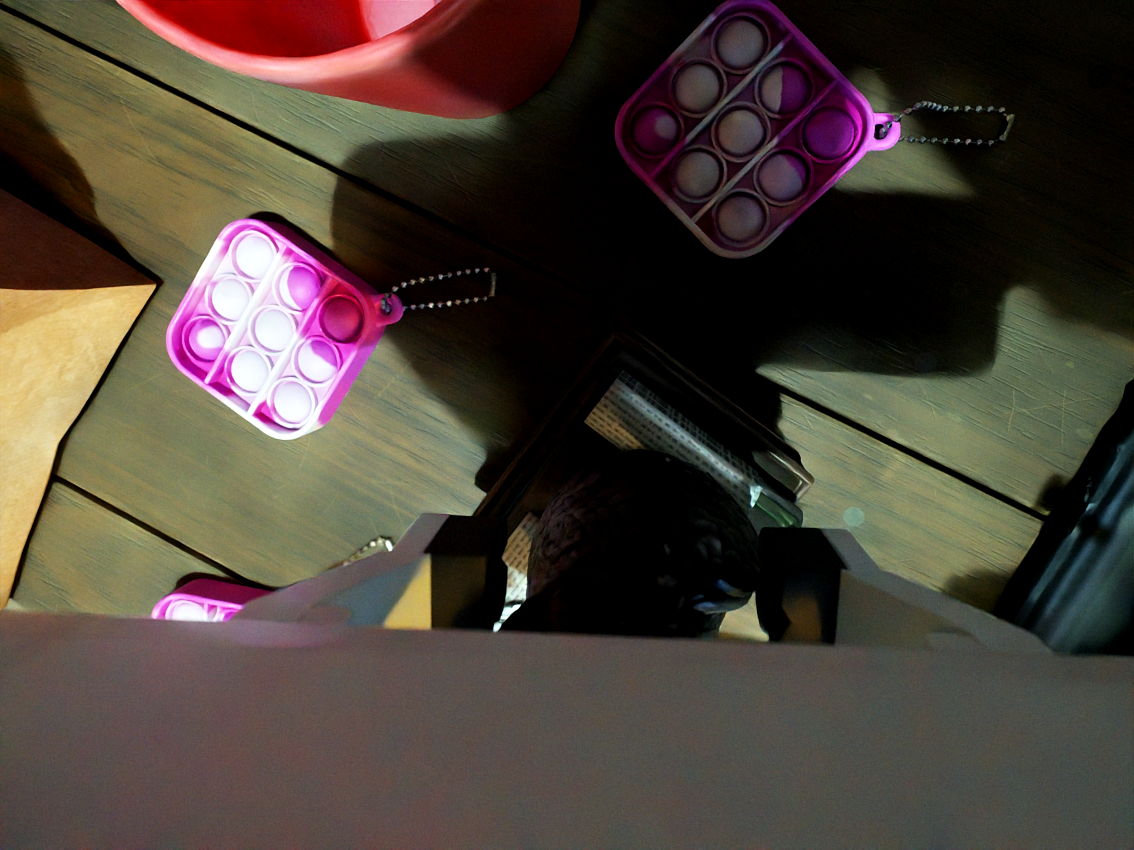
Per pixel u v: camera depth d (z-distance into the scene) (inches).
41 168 9.09
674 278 8.12
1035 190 7.49
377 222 8.54
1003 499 7.99
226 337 8.61
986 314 7.70
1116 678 2.14
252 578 9.36
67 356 8.60
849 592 3.51
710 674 2.08
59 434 9.22
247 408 8.67
